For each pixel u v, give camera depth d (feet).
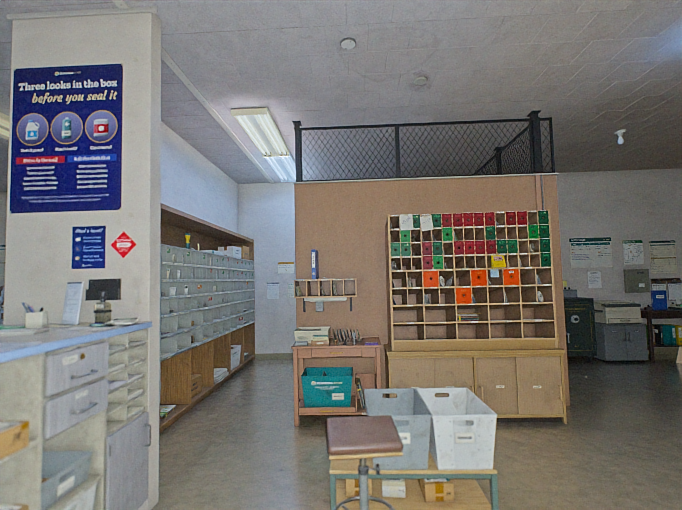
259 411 12.138
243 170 18.376
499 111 12.479
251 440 9.931
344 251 12.567
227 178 19.187
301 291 12.523
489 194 12.469
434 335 12.181
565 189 20.078
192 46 8.677
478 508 6.429
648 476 7.727
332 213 12.662
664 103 12.180
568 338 17.351
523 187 12.433
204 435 10.331
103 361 5.669
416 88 10.834
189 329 12.315
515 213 11.083
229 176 19.361
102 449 5.717
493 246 11.054
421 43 8.763
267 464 8.607
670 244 19.659
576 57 9.483
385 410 7.721
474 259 11.114
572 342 17.545
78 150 7.316
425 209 12.532
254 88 10.619
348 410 10.746
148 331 7.046
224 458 8.951
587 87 11.019
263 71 9.775
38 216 7.275
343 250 12.570
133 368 6.945
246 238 19.191
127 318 6.868
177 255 11.644
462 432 6.220
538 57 9.442
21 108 7.421
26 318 6.229
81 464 5.416
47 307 7.158
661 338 18.418
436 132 14.154
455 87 10.831
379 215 12.588
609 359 17.571
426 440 6.255
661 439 9.424
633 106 12.343
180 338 12.458
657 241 19.698
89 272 7.163
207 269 14.226
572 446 9.151
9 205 7.311
